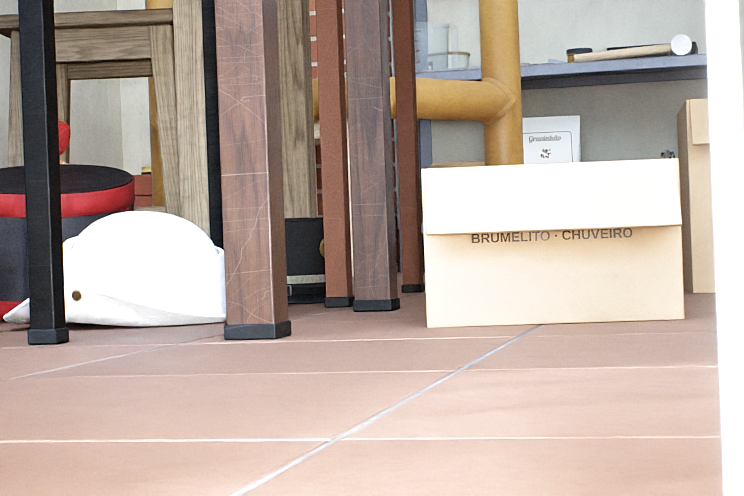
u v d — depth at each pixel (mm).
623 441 539
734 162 142
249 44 1242
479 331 1243
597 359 910
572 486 445
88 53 2154
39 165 1288
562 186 1300
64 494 468
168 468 516
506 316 1317
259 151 1240
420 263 2340
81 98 4115
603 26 4058
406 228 2334
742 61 3971
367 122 1706
